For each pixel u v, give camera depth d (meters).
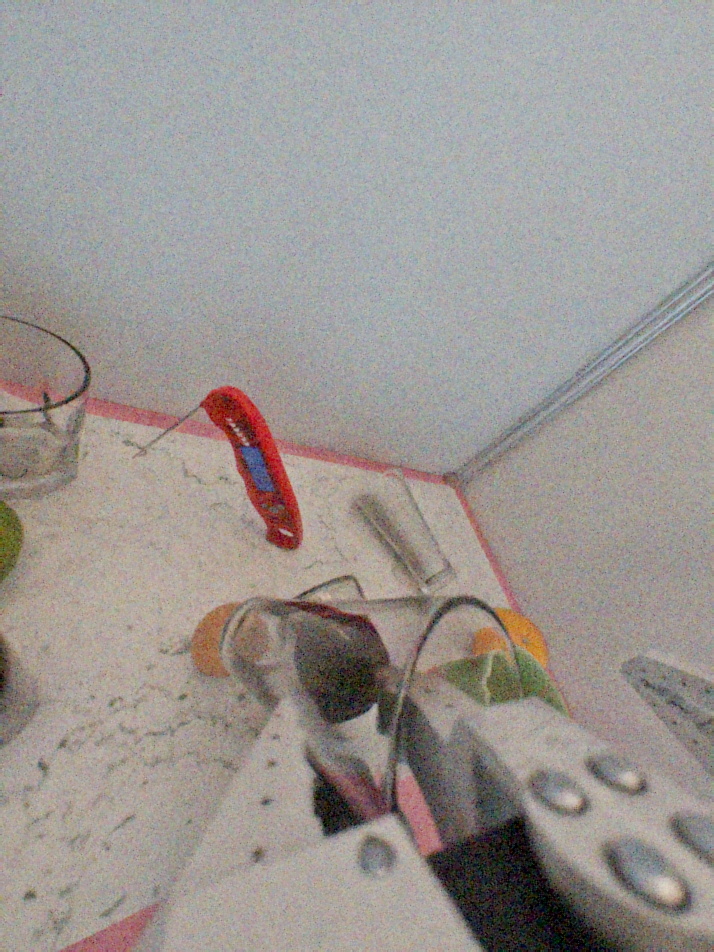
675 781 0.300
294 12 0.156
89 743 0.172
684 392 0.339
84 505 0.239
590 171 0.237
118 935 0.144
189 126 0.178
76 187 0.187
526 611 0.437
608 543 0.372
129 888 0.152
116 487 0.259
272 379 0.323
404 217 0.235
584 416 0.416
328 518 0.359
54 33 0.147
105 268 0.221
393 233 0.242
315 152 0.197
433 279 0.276
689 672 0.177
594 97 0.204
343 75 0.175
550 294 0.313
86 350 0.262
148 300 0.242
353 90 0.180
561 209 0.253
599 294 0.325
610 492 0.379
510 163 0.223
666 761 0.306
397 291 0.278
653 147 0.233
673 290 0.341
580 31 0.181
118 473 0.267
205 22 0.153
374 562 0.355
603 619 0.365
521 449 0.481
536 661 0.238
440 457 0.507
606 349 0.390
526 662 0.241
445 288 0.285
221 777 0.191
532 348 0.364
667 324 0.354
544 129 0.212
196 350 0.282
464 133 0.205
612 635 0.356
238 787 0.058
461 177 0.223
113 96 0.164
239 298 0.255
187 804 0.177
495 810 0.053
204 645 0.192
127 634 0.208
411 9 0.163
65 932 0.137
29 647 0.182
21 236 0.199
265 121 0.183
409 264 0.262
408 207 0.230
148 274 0.229
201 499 0.292
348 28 0.163
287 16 0.157
